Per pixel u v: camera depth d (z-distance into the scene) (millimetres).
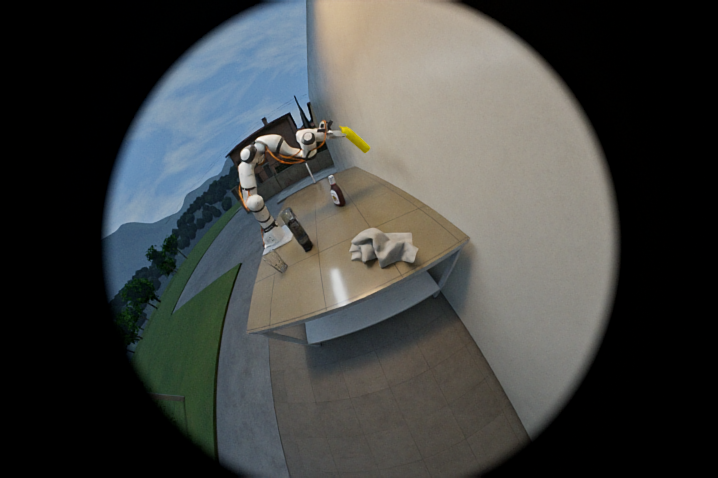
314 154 698
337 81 759
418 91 316
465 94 182
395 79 346
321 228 832
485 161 279
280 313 476
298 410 522
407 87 339
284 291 557
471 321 648
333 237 729
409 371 659
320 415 496
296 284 568
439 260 472
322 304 466
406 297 875
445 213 632
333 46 373
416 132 505
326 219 893
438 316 876
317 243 735
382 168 1114
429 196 703
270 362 869
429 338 785
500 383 311
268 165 5588
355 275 519
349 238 684
